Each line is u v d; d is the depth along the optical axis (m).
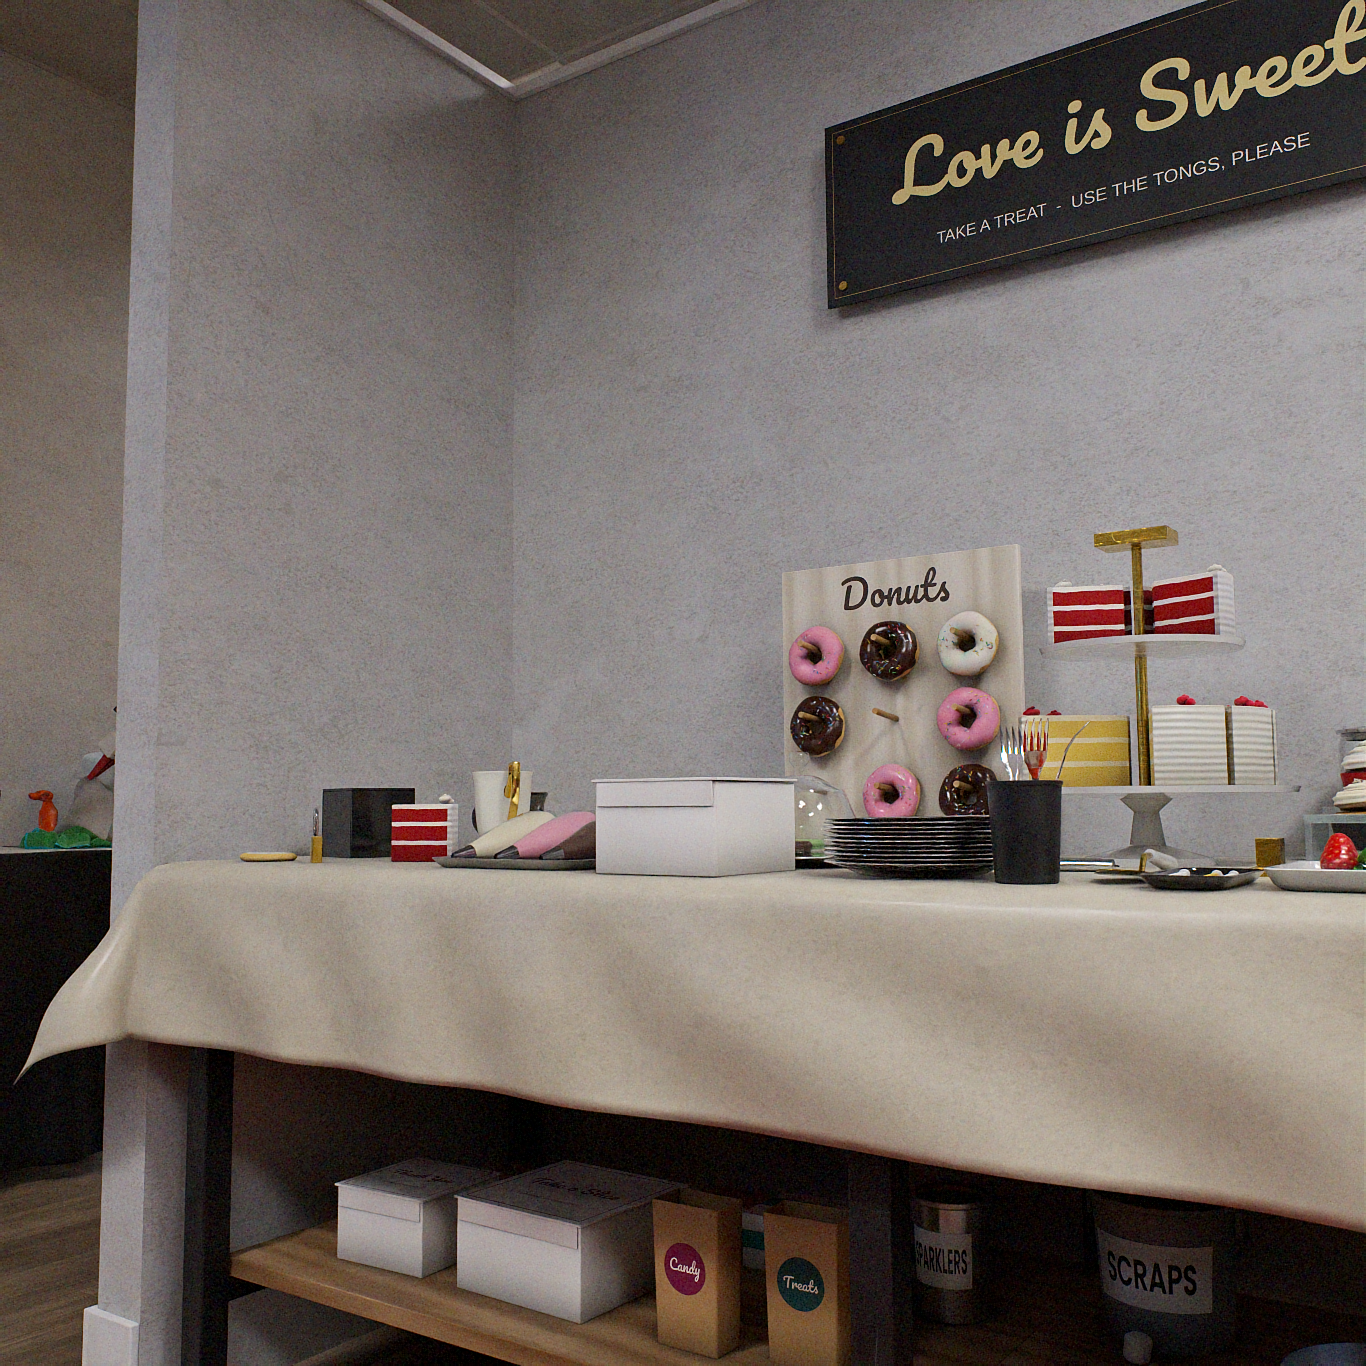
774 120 2.256
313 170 2.185
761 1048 1.237
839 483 2.135
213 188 2.024
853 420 2.128
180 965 1.770
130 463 1.977
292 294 2.135
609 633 2.382
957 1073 1.137
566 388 2.481
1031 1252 1.872
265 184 2.104
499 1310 1.627
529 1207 1.662
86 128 3.944
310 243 2.171
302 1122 2.058
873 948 1.196
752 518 2.225
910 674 1.941
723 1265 1.493
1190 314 1.837
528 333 2.546
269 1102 2.011
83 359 3.894
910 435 2.069
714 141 2.325
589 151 2.490
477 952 1.462
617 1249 1.642
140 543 1.948
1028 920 1.116
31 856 3.034
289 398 2.118
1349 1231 1.648
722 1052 1.266
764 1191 2.123
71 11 3.568
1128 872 1.176
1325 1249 1.662
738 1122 1.263
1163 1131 1.043
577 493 2.448
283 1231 2.018
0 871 2.971
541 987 1.401
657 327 2.368
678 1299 1.510
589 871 1.464
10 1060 2.971
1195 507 1.815
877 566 1.984
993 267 1.978
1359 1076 0.959
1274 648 1.745
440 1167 1.906
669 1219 1.522
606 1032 1.357
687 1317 1.502
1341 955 0.981
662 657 2.311
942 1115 1.133
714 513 2.270
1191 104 1.828
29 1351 2.076
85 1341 1.865
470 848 1.588
